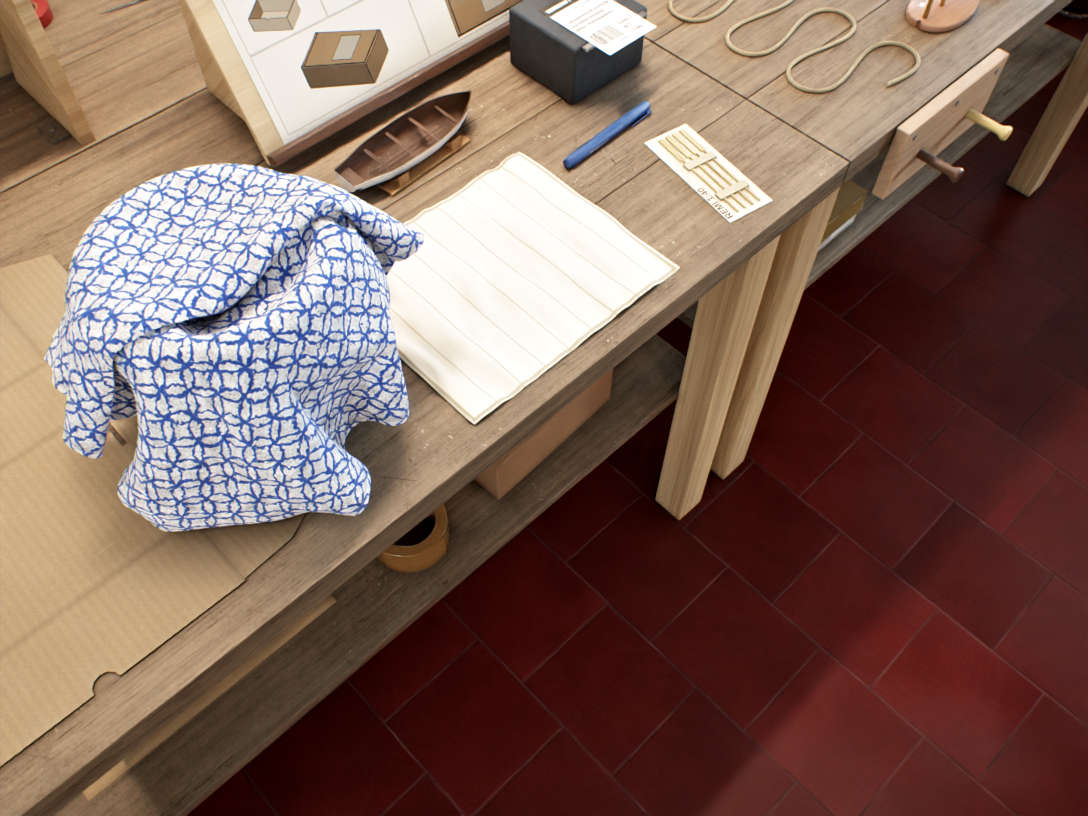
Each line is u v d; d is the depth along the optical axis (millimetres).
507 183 1046
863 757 1490
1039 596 1644
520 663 1567
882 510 1734
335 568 792
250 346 673
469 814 1437
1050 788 1468
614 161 1069
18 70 1089
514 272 974
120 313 668
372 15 1066
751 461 1788
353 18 1054
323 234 720
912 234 2122
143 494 742
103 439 725
